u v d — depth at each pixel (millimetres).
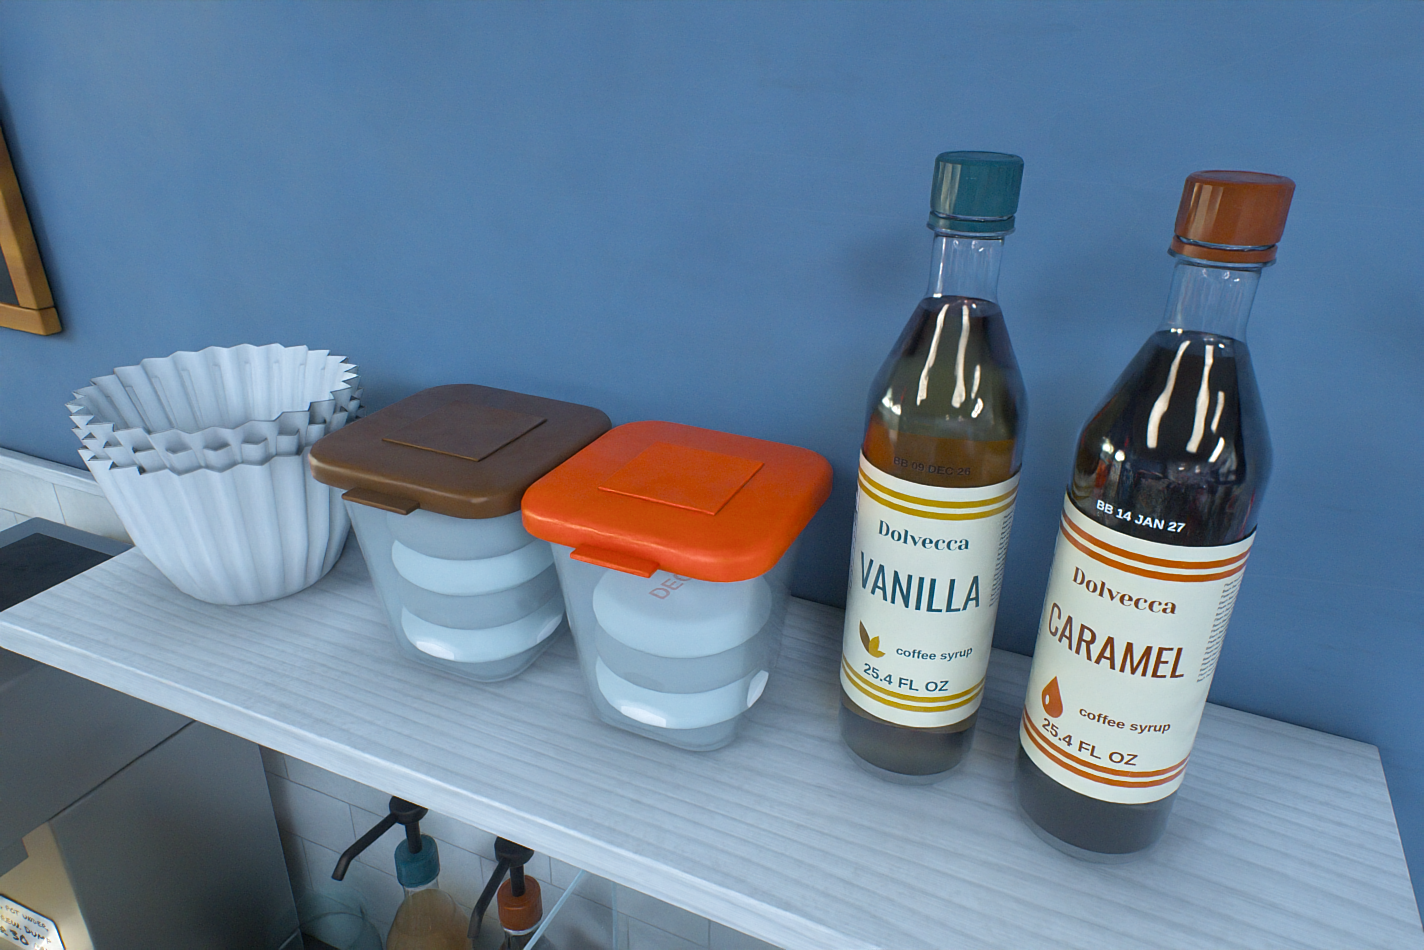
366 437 514
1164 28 433
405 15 585
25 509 954
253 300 734
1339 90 417
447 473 476
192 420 643
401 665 558
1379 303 440
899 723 459
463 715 519
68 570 786
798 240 539
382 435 516
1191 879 432
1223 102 434
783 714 525
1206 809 470
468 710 523
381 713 520
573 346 630
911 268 520
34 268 803
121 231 763
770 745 502
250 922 915
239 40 643
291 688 538
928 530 413
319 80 630
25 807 692
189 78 674
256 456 546
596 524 433
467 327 660
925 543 416
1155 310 479
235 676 547
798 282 549
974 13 460
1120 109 451
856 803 467
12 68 740
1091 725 406
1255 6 417
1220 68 430
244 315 744
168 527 557
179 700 544
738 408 597
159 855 805
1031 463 535
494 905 895
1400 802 526
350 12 600
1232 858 443
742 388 591
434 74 593
